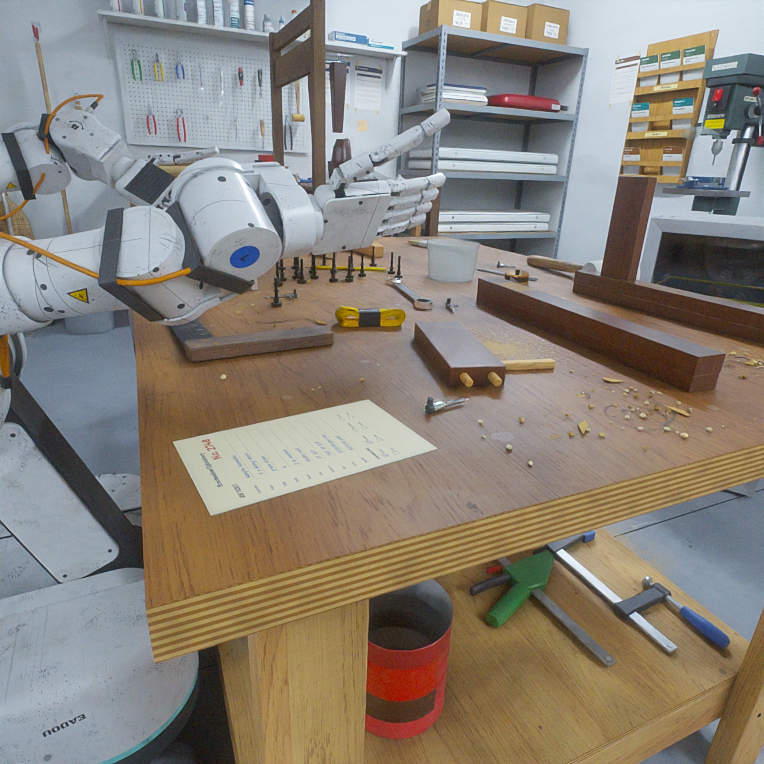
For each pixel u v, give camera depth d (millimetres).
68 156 935
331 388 527
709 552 1479
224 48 3446
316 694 419
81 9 3110
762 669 826
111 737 674
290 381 540
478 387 543
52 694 625
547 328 745
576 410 498
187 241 490
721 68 2560
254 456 397
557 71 4197
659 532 1555
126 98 3326
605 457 417
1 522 726
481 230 4113
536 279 1098
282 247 530
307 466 387
